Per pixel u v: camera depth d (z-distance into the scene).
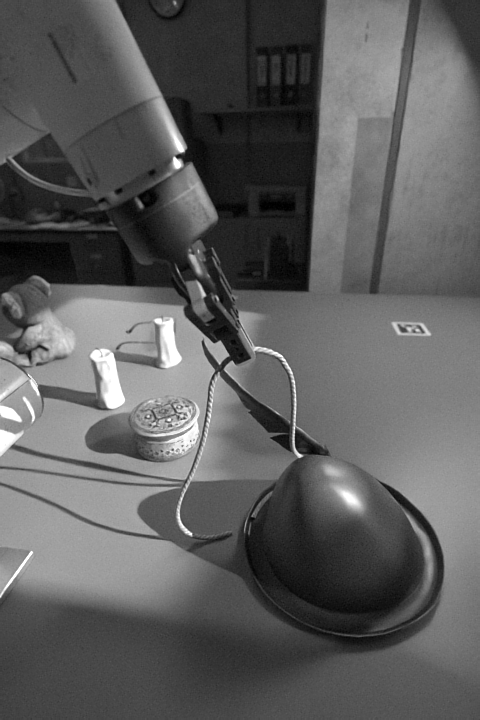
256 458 0.631
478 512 0.527
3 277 3.395
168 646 0.390
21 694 0.357
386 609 0.411
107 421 0.729
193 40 2.705
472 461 0.614
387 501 0.440
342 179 1.288
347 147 1.242
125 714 0.343
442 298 1.307
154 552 0.483
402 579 0.417
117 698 0.353
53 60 0.214
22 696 0.356
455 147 1.199
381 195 1.293
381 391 0.801
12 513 0.542
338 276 1.444
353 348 0.983
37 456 0.646
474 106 1.144
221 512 0.536
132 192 0.261
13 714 0.344
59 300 1.373
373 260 1.399
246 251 2.935
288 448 0.494
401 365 0.898
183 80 2.826
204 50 2.722
